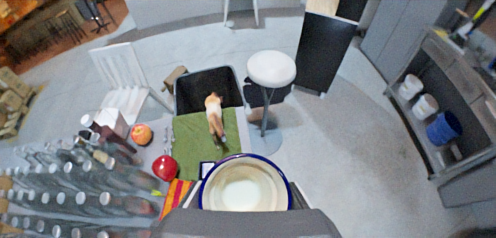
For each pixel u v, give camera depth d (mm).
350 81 1728
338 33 1036
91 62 2332
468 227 764
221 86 1179
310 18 1039
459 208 877
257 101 1525
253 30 2322
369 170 1216
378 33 1598
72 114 1758
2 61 2777
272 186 180
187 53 2126
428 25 880
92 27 3223
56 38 3451
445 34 826
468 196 700
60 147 384
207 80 1107
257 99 1504
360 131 1406
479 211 755
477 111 618
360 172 1218
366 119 1466
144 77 1162
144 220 483
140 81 1198
